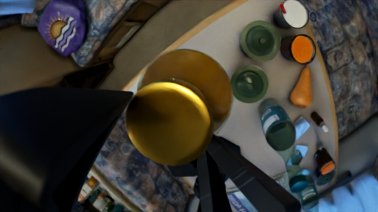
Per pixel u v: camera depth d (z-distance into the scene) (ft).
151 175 3.066
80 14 2.025
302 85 1.062
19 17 1.457
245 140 1.608
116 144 2.769
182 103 0.213
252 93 1.161
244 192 0.181
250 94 1.171
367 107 1.432
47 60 2.325
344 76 1.512
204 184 0.256
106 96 0.168
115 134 2.864
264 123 1.097
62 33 2.195
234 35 1.201
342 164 1.610
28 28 1.868
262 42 0.938
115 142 2.771
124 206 2.744
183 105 0.214
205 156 0.287
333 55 1.499
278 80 1.241
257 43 0.978
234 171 0.213
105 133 0.195
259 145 1.582
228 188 2.028
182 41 1.361
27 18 1.589
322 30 1.432
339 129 1.879
